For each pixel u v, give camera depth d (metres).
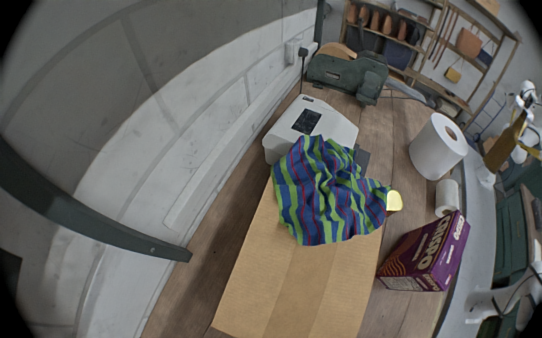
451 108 1.690
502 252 0.428
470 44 0.910
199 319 0.306
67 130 0.096
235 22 0.272
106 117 0.144
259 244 0.280
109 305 0.169
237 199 0.482
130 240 0.195
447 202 0.371
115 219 0.194
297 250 0.274
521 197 0.379
